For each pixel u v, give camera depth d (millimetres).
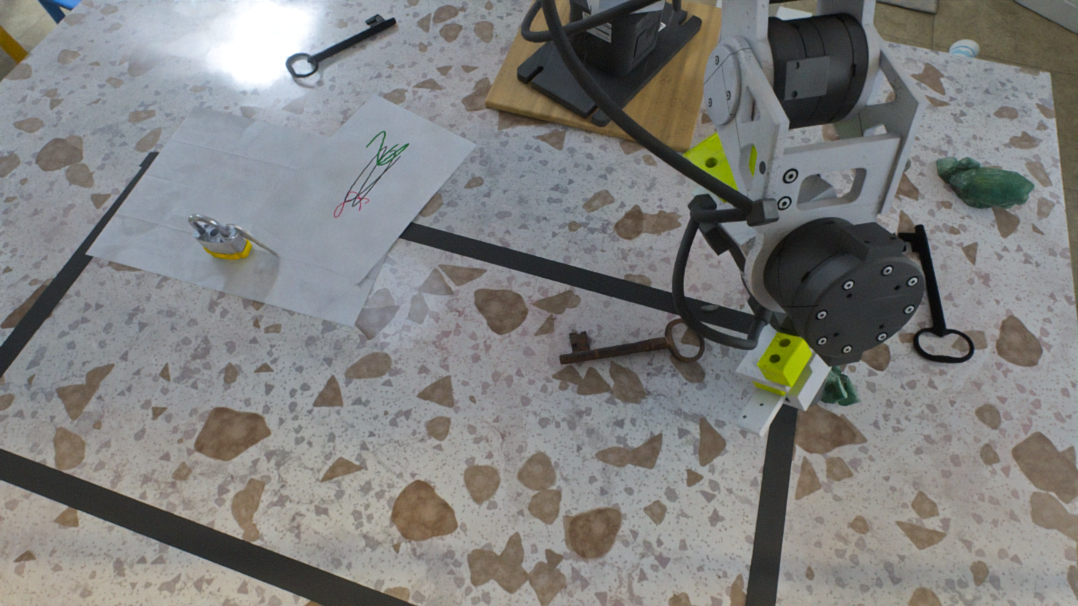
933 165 575
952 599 404
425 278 523
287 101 621
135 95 628
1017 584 408
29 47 1678
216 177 576
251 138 598
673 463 448
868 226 259
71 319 508
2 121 613
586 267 526
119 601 409
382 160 583
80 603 408
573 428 461
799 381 388
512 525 429
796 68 260
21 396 477
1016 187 521
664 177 571
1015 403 466
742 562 416
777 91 269
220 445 457
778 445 453
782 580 411
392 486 442
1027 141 587
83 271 529
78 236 547
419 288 518
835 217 288
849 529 425
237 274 526
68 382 482
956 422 460
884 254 247
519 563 417
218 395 476
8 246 542
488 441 457
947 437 455
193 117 612
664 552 419
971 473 442
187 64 648
